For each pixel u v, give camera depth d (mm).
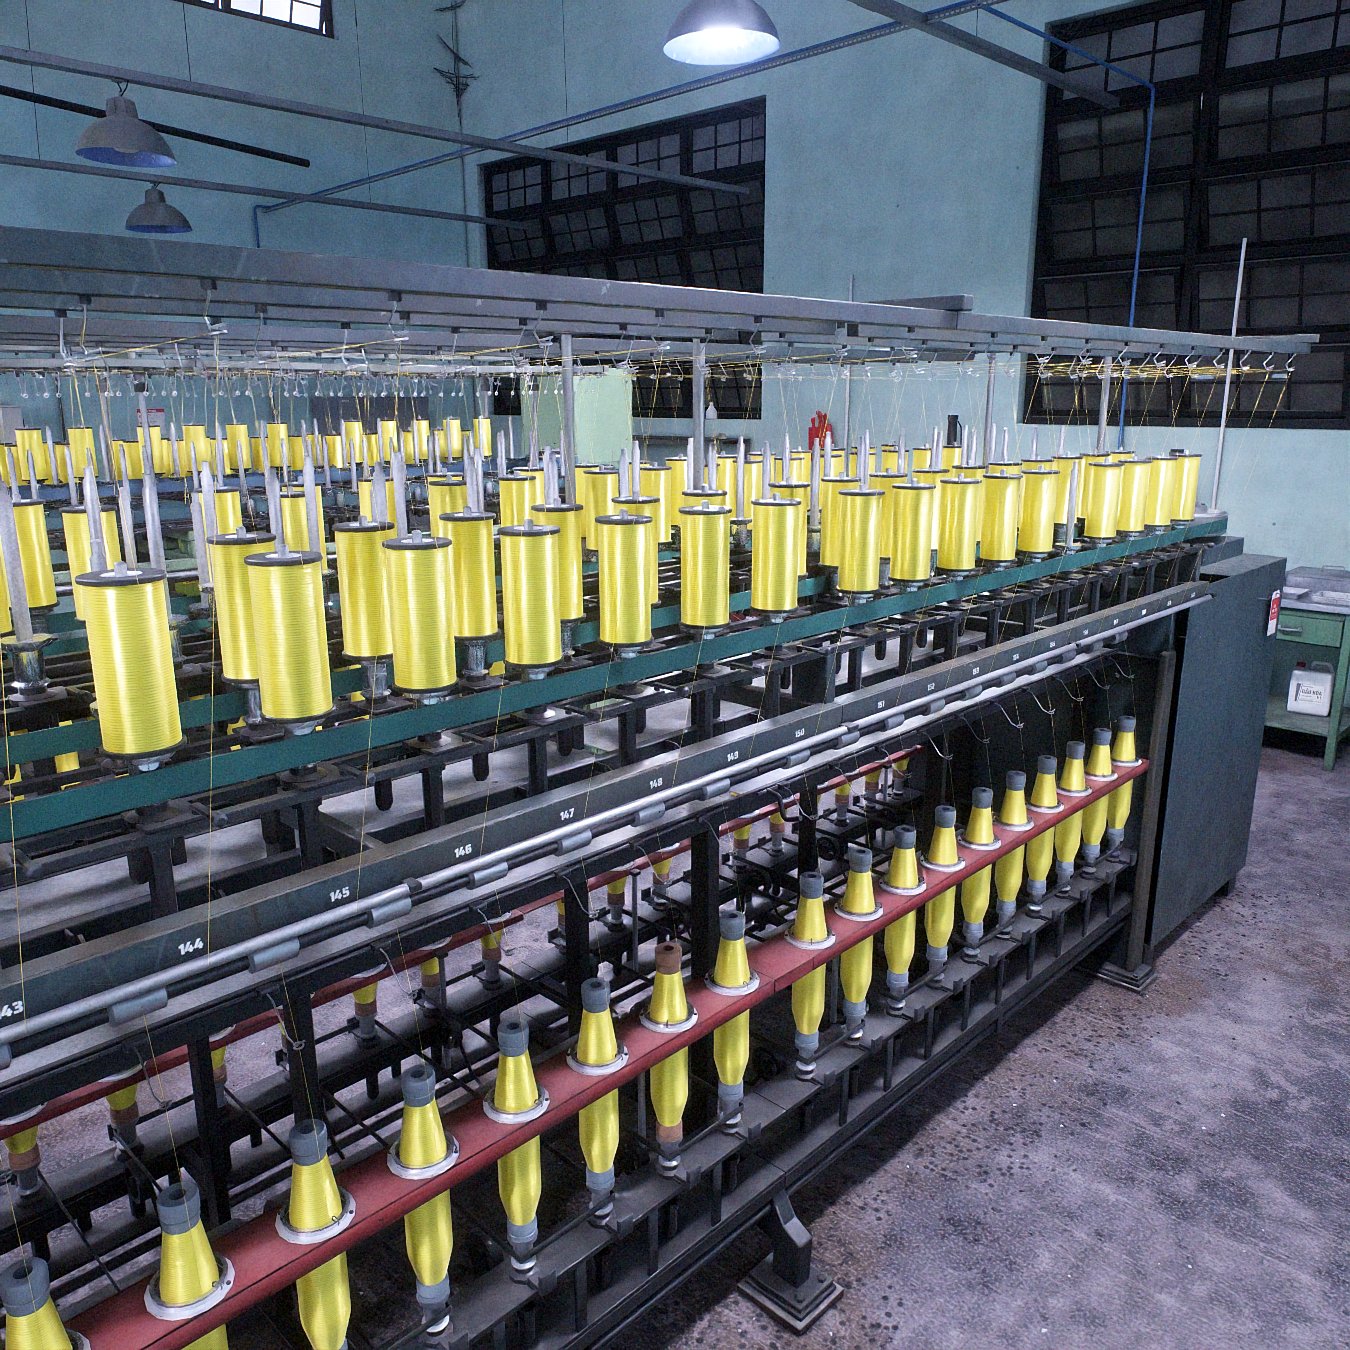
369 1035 2421
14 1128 1878
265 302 1119
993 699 2802
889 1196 2575
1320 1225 2479
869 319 1485
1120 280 10539
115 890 1755
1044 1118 2848
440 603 1315
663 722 2633
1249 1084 2983
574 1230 1892
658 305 1208
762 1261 2327
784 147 7746
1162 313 10328
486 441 5184
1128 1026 3258
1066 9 6256
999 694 2855
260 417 9291
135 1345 1286
